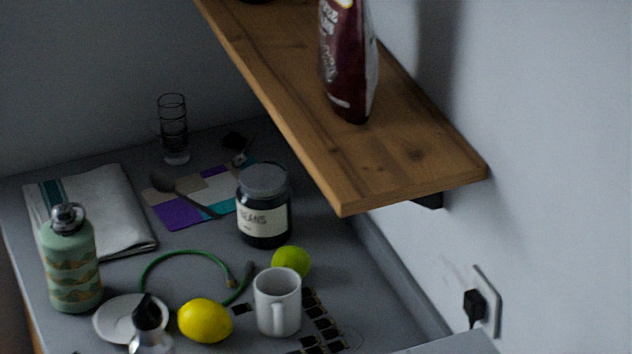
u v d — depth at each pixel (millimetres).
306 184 2704
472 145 2014
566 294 1837
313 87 2149
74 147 2797
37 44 2636
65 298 2382
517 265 1965
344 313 2399
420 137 2033
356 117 2058
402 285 2396
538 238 1879
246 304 2420
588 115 1664
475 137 1997
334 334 2352
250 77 2187
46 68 2672
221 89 2856
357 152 2006
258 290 2306
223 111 2888
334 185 1942
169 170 2751
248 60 2218
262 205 2484
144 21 2698
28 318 2890
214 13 2343
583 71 1649
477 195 2041
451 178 1960
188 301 2432
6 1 2561
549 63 1726
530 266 1924
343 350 2324
